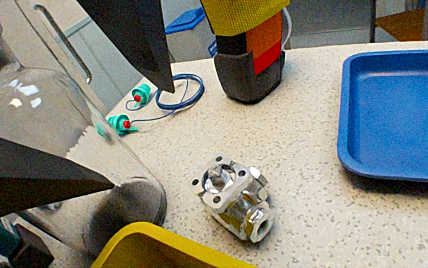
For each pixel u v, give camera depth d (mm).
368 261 150
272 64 299
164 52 82
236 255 184
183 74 411
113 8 67
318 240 171
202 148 285
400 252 146
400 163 187
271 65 298
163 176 273
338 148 192
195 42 1232
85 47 965
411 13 1157
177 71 471
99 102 444
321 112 262
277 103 298
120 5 63
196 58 1310
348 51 329
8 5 288
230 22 246
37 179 56
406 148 194
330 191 195
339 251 161
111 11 69
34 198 58
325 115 257
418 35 1001
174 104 349
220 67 299
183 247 142
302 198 199
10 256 207
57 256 239
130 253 170
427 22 776
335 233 170
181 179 260
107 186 87
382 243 154
